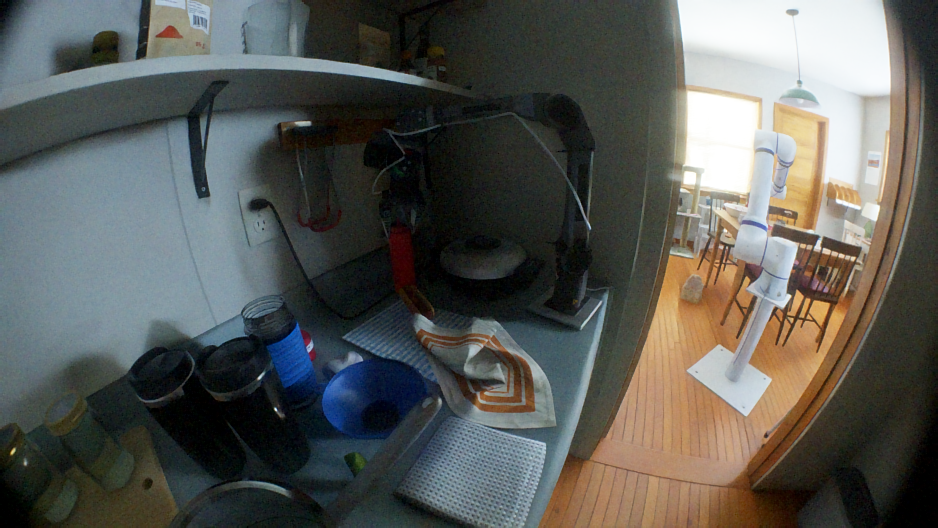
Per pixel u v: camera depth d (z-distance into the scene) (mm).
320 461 304
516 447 320
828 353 443
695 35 1869
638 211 654
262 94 366
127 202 278
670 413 1112
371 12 598
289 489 178
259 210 495
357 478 214
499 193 847
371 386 393
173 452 256
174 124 319
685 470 806
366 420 374
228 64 220
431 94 595
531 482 272
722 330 1606
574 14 549
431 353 509
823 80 1280
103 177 233
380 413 388
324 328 594
